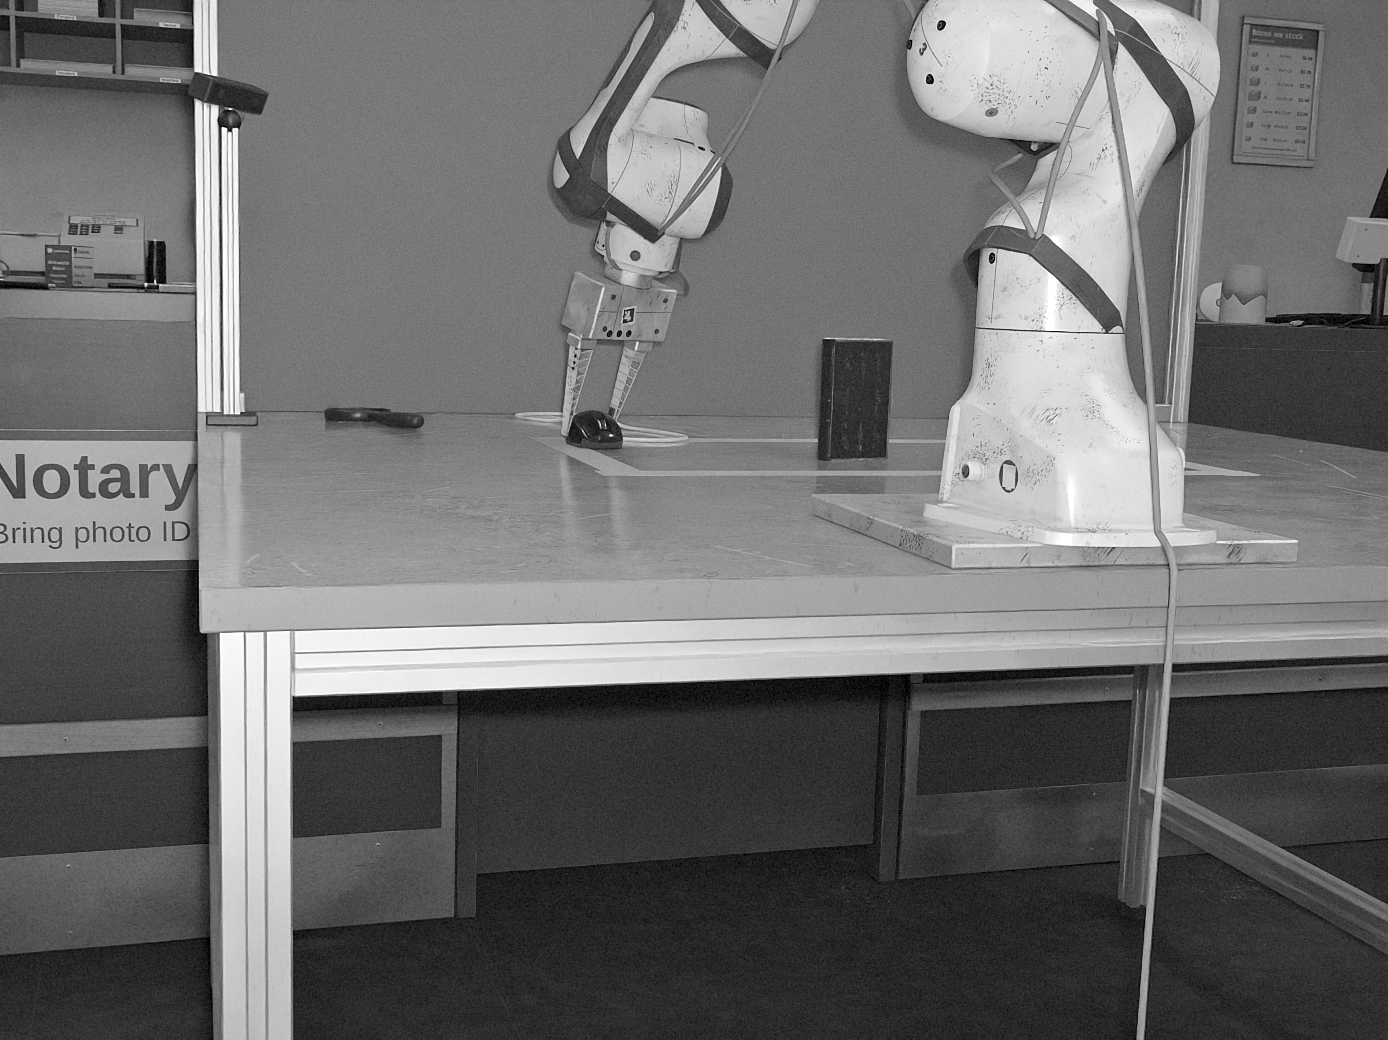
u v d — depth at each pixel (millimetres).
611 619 1022
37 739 2324
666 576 1036
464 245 2248
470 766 2543
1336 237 5700
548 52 2242
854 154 2388
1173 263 2559
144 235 4316
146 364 2309
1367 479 1788
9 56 4358
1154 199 2538
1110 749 2886
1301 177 5623
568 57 2251
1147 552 1139
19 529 2284
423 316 2246
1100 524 1129
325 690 988
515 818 2603
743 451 1869
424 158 2216
